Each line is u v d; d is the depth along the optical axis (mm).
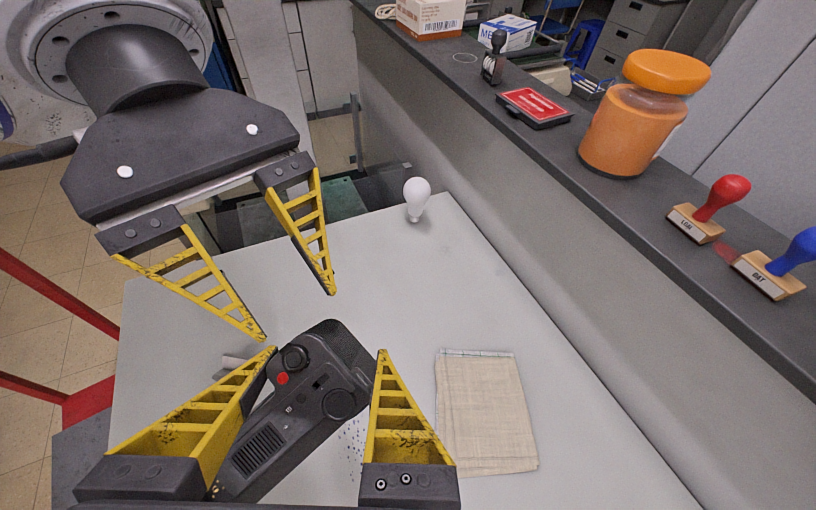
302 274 655
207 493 163
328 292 198
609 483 449
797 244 285
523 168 556
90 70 144
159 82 149
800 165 388
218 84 2042
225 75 2038
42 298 1478
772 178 414
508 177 600
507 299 633
